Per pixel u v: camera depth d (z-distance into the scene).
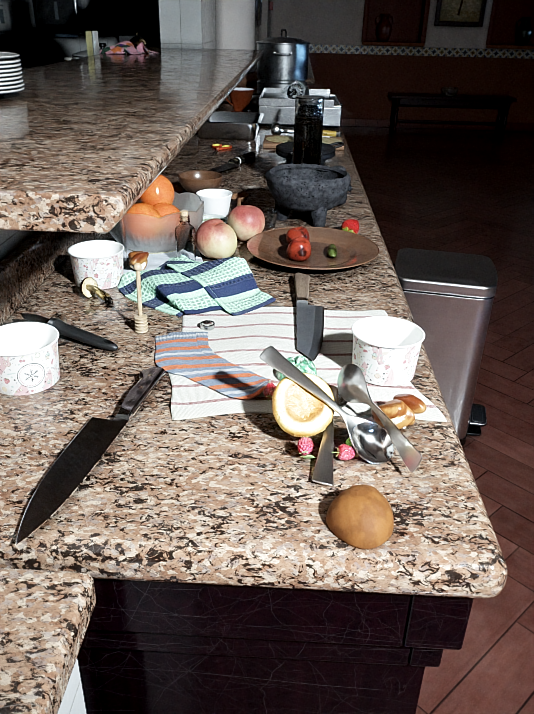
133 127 0.989
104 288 1.148
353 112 8.840
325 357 0.939
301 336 0.985
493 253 4.206
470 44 8.395
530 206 5.292
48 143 0.856
